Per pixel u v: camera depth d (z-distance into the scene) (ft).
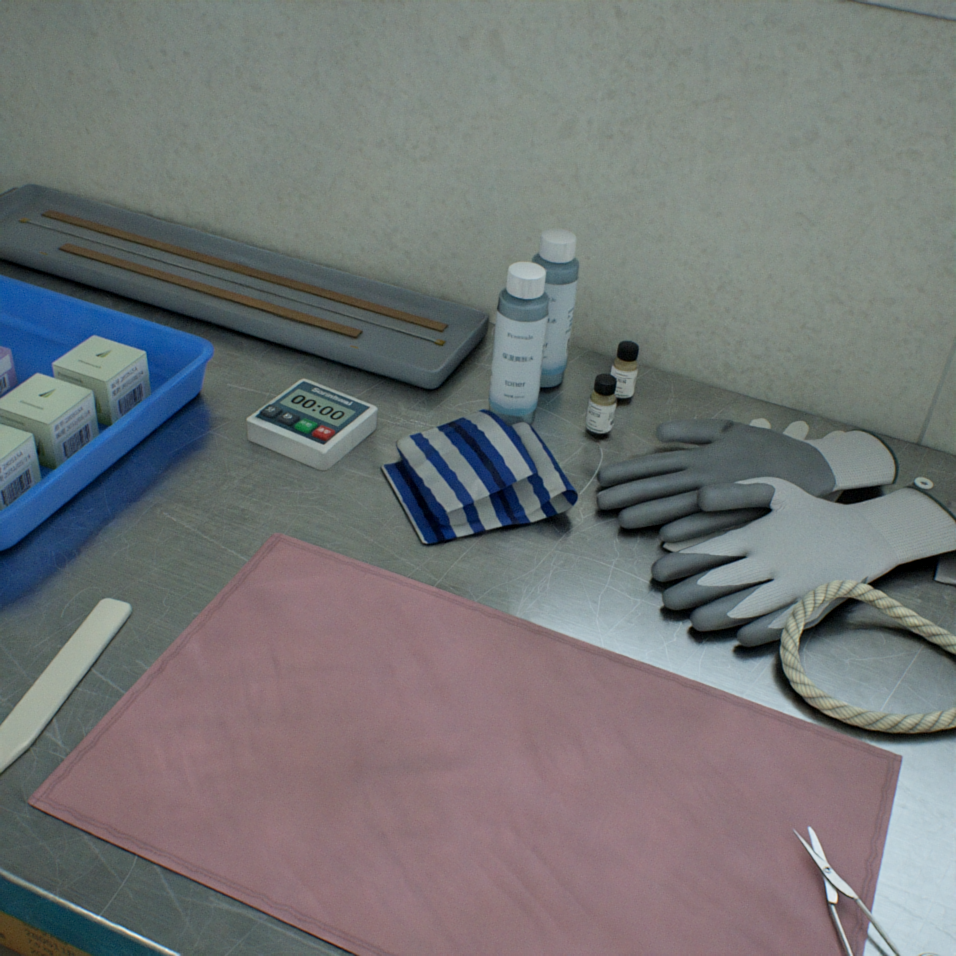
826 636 2.609
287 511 2.795
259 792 2.144
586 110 3.158
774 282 3.212
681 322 3.388
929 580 2.794
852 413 3.332
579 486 2.972
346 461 2.972
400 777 2.198
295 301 3.576
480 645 2.490
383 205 3.570
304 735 2.258
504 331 2.973
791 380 3.351
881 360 3.212
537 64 3.142
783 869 2.109
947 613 2.705
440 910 1.985
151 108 3.713
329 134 3.510
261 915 1.955
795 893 2.071
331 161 3.558
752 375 3.391
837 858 2.137
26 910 2.010
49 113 3.885
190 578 2.584
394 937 1.939
